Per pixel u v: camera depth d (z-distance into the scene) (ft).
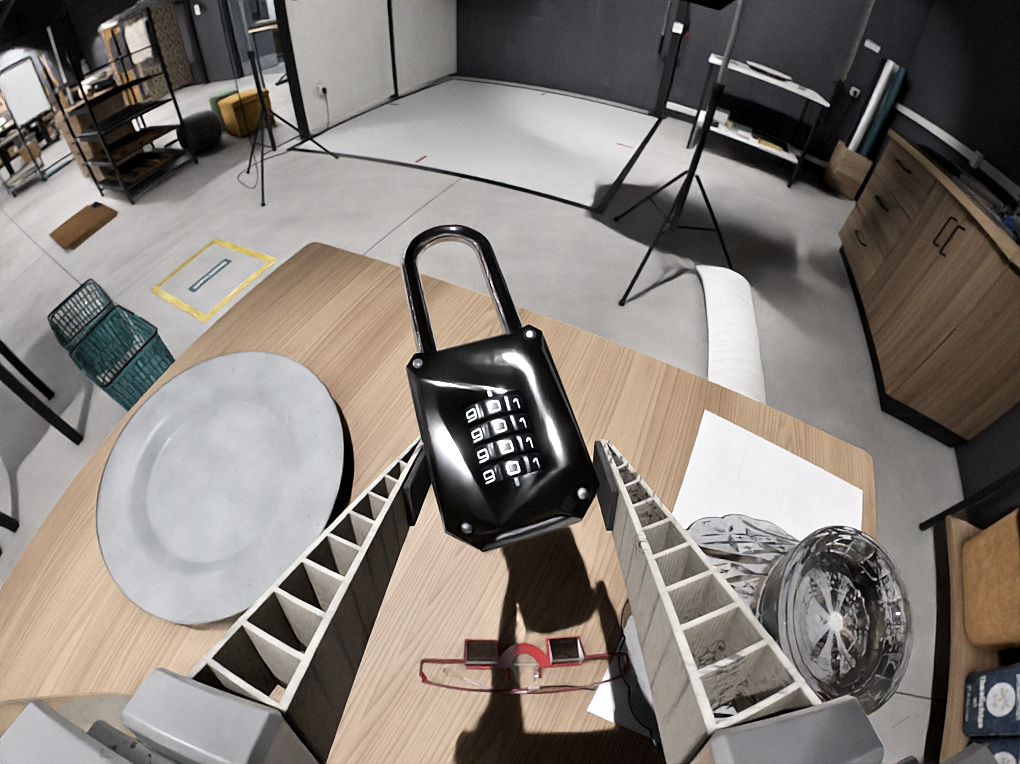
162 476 0.991
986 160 3.801
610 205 6.984
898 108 6.850
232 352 1.321
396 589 0.905
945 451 4.055
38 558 0.760
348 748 0.664
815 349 5.075
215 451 1.061
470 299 1.523
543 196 6.992
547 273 5.596
